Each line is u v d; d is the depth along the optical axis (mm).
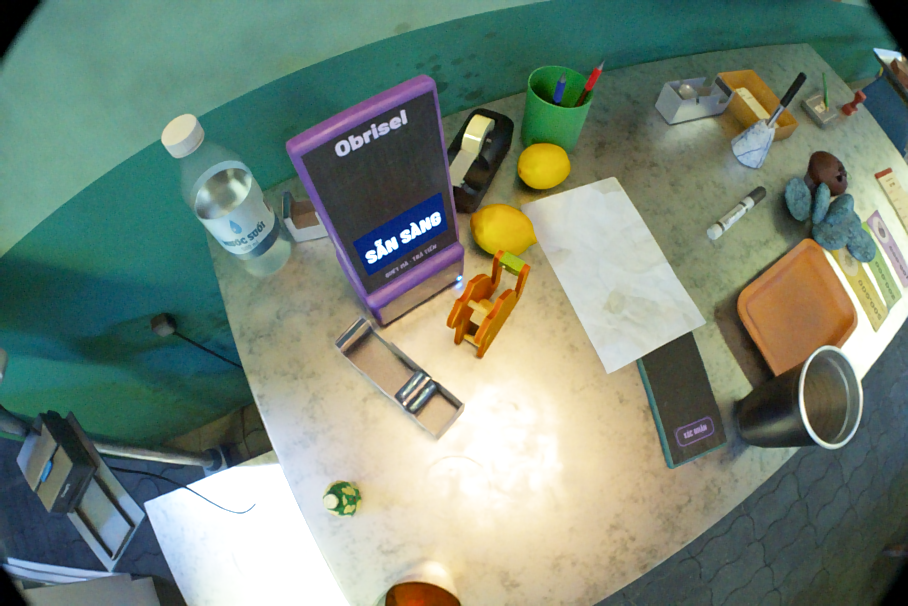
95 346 616
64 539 1039
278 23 348
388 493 422
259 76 394
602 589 386
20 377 539
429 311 484
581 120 490
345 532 408
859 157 590
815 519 1082
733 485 416
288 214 462
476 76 540
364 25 398
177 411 1031
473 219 475
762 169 559
